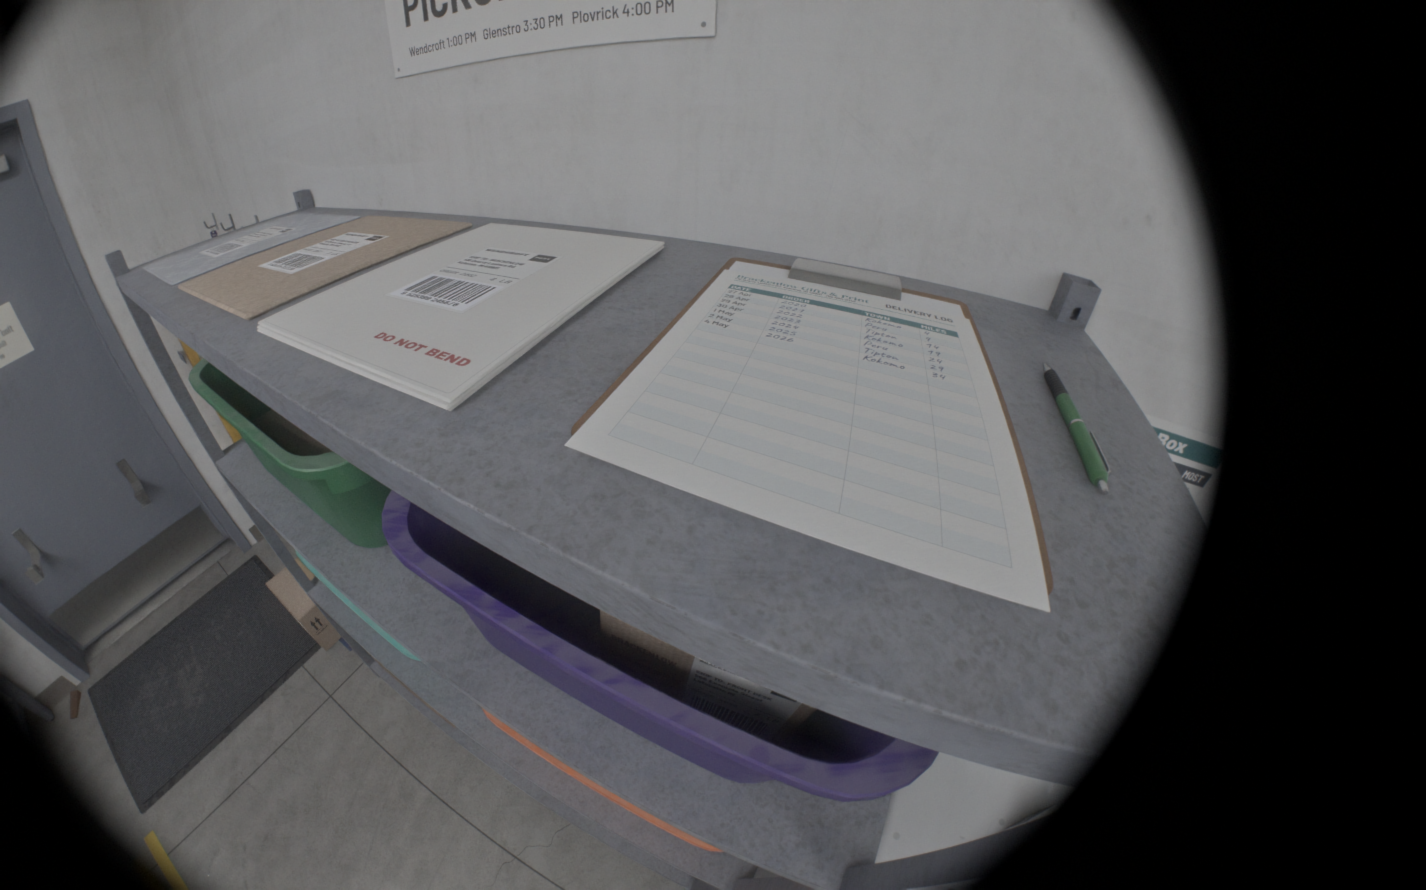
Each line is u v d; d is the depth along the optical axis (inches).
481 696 19.16
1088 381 9.30
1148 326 10.98
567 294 14.44
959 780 19.43
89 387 53.30
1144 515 5.54
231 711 50.96
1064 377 9.56
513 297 14.47
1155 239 9.78
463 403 10.25
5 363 41.95
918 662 4.68
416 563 15.35
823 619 5.45
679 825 14.06
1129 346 11.71
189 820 37.11
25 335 43.89
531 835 40.98
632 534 6.98
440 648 21.26
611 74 18.52
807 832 12.99
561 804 41.46
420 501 8.86
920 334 11.53
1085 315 11.67
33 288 43.72
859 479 7.28
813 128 15.44
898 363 10.33
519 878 36.81
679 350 11.39
